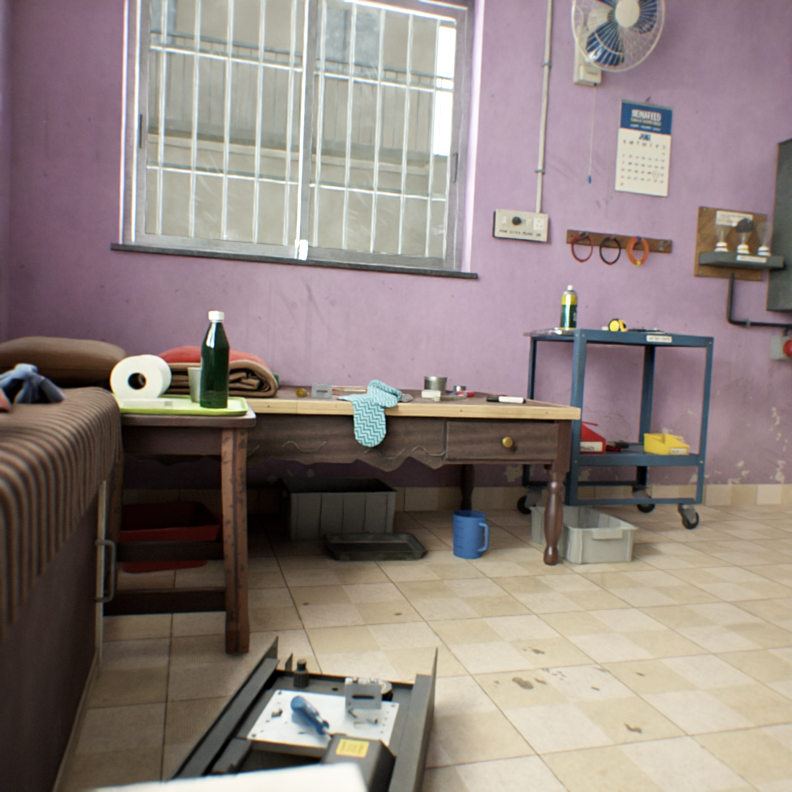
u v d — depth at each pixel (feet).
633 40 10.515
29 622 2.602
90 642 4.358
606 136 10.501
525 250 10.268
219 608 5.056
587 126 10.404
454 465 10.193
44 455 2.328
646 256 10.632
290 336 9.417
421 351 9.937
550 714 4.452
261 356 9.330
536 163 10.221
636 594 6.848
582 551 7.770
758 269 11.273
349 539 8.144
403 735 3.512
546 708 4.527
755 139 11.229
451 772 3.784
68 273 8.622
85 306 8.700
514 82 10.043
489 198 10.059
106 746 3.874
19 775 2.512
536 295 10.365
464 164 10.265
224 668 4.874
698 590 7.060
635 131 10.582
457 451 7.223
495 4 9.885
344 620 5.841
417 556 7.605
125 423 4.782
